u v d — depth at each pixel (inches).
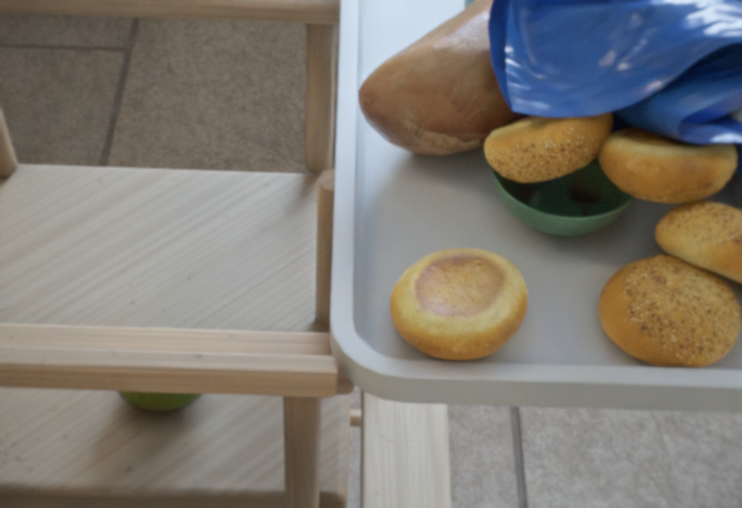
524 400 28.00
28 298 38.83
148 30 84.87
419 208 31.88
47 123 78.05
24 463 34.74
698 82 28.62
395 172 32.76
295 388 27.89
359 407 64.11
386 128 31.17
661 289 28.40
